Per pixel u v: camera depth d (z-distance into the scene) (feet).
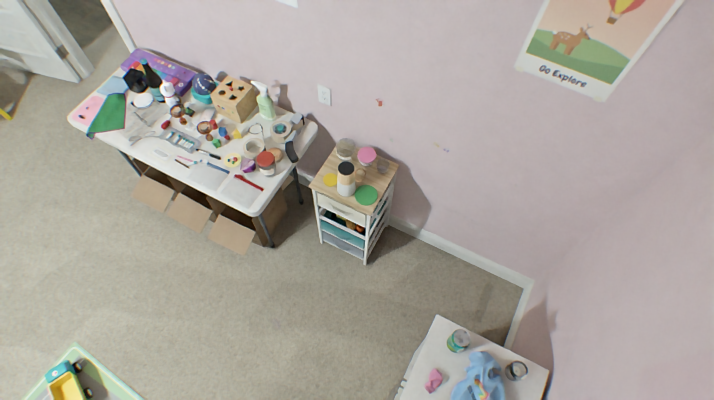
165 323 7.872
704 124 3.973
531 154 5.381
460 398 4.730
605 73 4.045
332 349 7.690
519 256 7.490
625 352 3.703
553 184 5.623
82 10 12.013
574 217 5.949
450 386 4.920
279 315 7.970
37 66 10.477
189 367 7.512
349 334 7.820
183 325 7.859
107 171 9.440
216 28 6.411
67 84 10.663
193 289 8.186
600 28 3.736
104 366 7.479
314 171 8.663
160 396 7.280
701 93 3.760
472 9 4.189
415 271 8.412
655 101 4.031
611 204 5.401
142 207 9.020
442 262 8.508
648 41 3.620
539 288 7.369
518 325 7.538
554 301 6.253
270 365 7.546
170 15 6.706
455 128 5.671
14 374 7.407
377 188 6.671
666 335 3.238
